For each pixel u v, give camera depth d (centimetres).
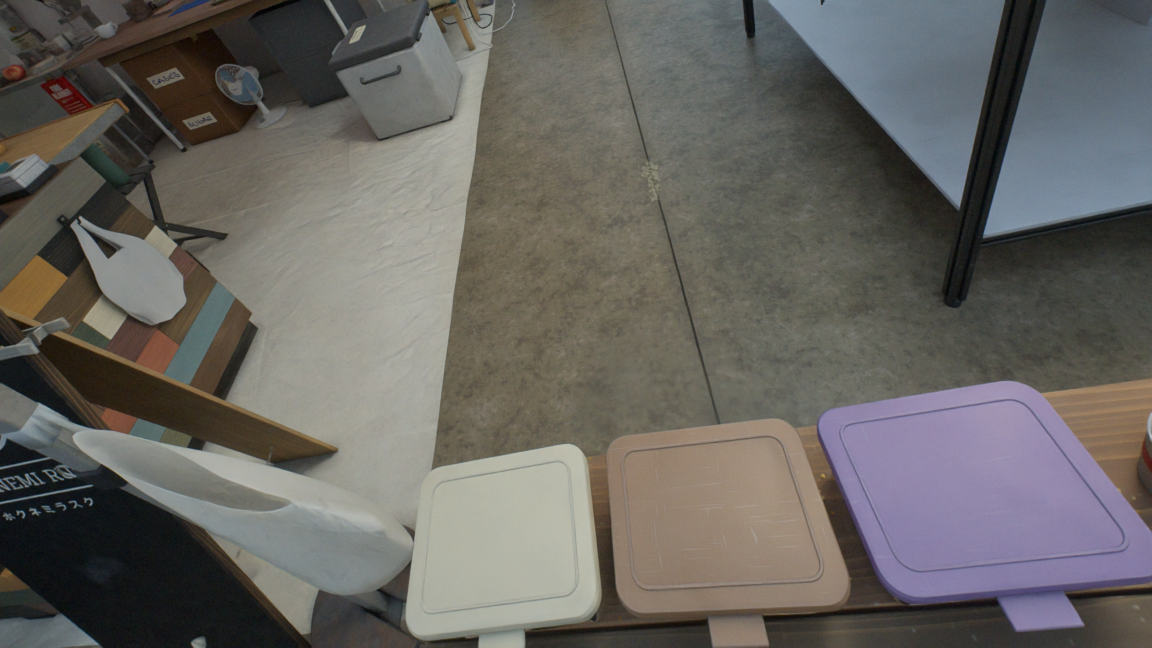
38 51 311.7
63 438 60.4
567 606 32.2
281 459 137.3
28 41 327.1
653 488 35.4
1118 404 35.9
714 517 33.1
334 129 279.6
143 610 97.5
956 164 112.2
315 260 199.7
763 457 34.7
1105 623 29.2
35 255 121.9
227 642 100.6
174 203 276.9
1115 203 95.3
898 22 154.1
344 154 254.7
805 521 31.5
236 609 95.3
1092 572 26.3
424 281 172.0
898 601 32.4
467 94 259.9
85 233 131.0
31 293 119.1
